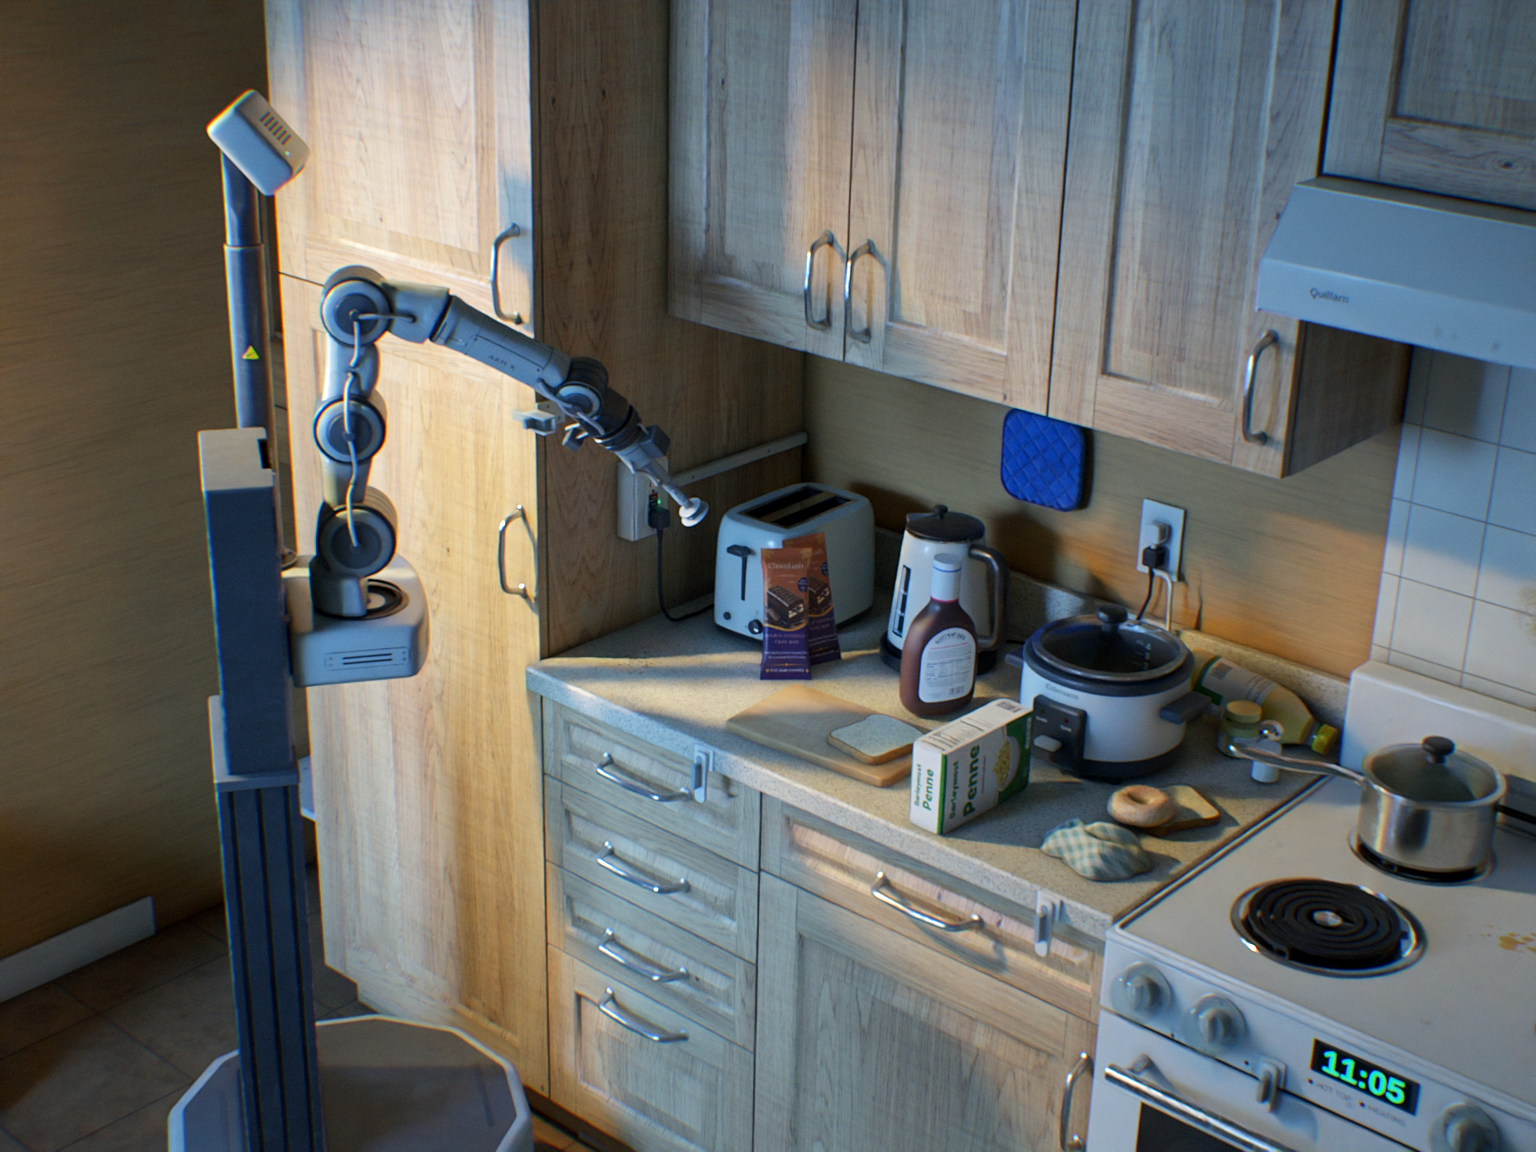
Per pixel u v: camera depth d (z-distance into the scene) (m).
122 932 4.148
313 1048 3.076
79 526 3.842
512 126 2.980
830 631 3.270
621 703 3.129
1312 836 2.817
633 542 3.352
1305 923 2.589
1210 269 2.624
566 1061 3.508
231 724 2.871
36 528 3.775
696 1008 3.246
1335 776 2.977
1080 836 2.724
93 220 3.695
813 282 3.053
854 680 3.224
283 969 3.015
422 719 3.514
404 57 3.093
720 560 3.324
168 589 4.028
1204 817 2.826
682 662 3.267
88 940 4.090
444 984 3.692
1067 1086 2.726
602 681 3.197
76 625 3.893
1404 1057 2.357
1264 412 2.628
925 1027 2.930
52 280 3.667
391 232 3.224
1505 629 2.846
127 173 3.721
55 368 3.718
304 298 3.410
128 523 3.920
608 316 3.174
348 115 3.214
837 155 2.961
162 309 3.851
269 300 3.990
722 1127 3.286
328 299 2.777
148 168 3.750
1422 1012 2.439
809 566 3.217
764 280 3.124
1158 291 2.682
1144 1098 2.547
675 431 3.357
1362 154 2.450
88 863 4.057
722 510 3.497
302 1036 3.070
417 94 3.096
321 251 3.347
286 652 2.927
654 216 3.190
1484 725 2.833
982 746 2.799
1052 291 2.786
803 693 3.140
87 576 3.883
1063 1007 2.750
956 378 2.931
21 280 3.622
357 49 3.158
